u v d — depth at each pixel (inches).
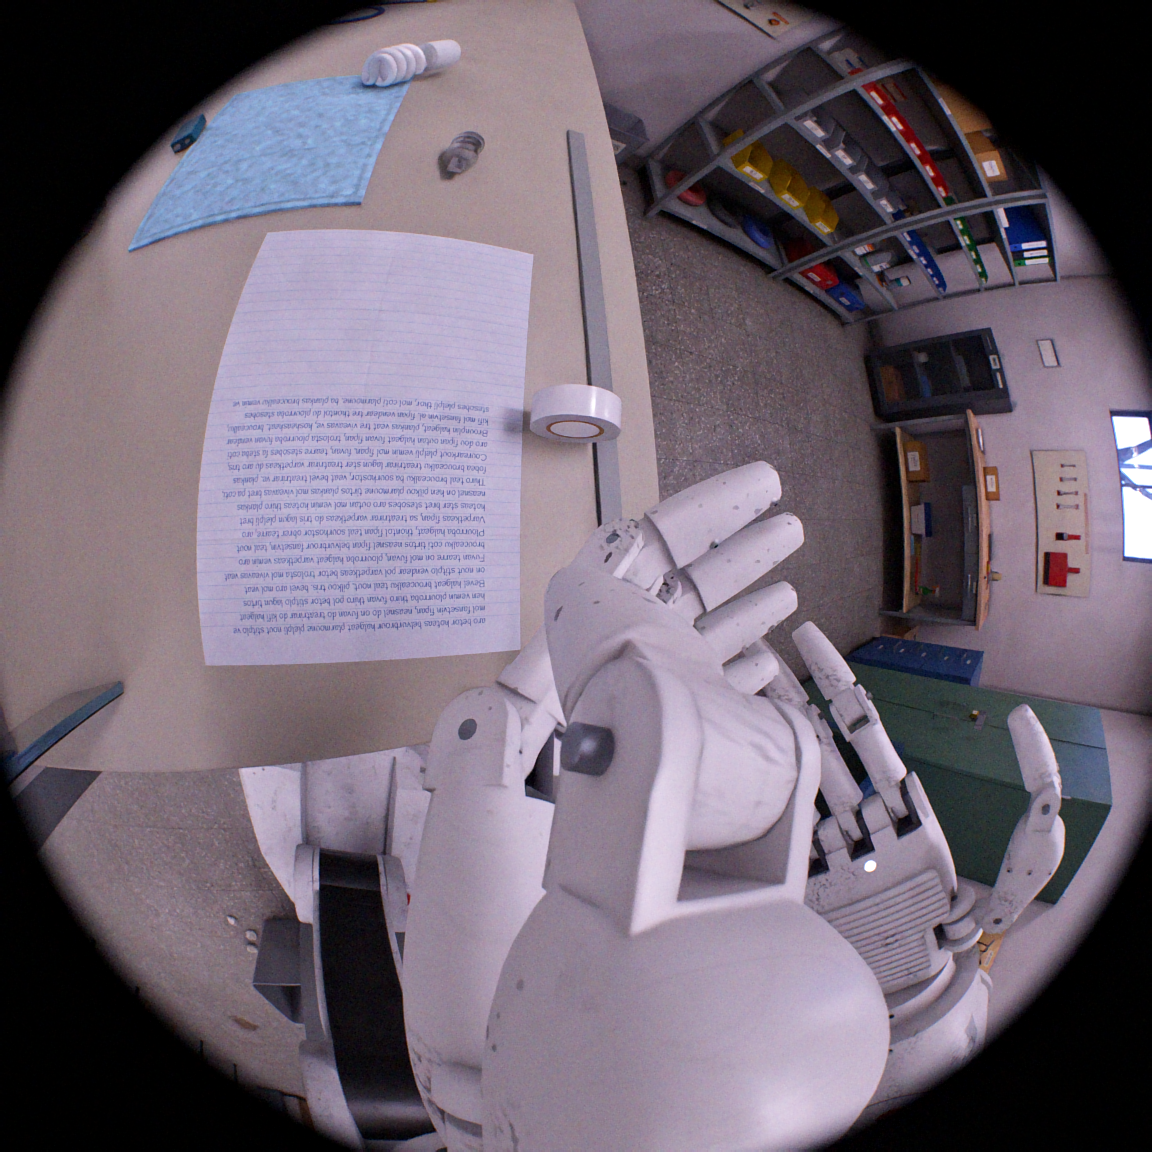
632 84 30.00
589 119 9.93
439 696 9.61
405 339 8.46
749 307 69.71
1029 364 55.67
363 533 8.51
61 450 3.45
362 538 8.51
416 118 6.78
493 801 2.02
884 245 62.82
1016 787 27.03
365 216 7.18
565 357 10.60
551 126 9.23
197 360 5.74
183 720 6.20
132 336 4.29
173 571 6.11
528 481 10.39
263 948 26.50
